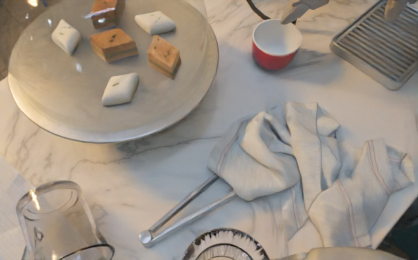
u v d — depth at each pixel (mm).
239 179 418
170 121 392
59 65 432
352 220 410
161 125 389
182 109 400
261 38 547
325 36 584
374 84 533
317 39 580
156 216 429
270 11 614
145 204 436
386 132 491
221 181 452
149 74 426
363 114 506
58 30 440
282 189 418
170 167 462
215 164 431
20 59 437
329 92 525
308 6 398
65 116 394
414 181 454
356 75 542
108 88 392
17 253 406
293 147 435
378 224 425
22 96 408
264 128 432
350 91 526
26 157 469
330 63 554
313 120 482
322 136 469
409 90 528
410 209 697
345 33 561
